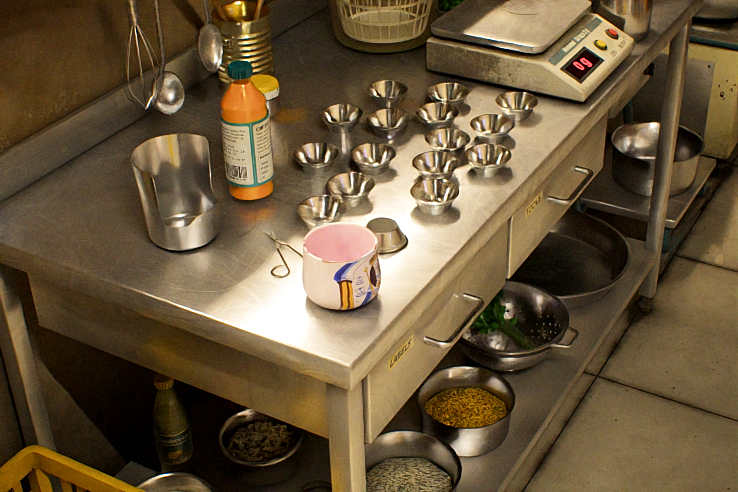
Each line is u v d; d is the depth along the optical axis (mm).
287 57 2142
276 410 1513
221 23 1935
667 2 2346
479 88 1999
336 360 1347
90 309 1626
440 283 1515
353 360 1346
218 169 1765
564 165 1885
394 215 1631
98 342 1656
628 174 2979
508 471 2107
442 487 2026
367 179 1676
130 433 2174
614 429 2477
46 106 1752
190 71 2019
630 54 2114
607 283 2513
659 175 2632
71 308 1650
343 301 1402
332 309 1435
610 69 2004
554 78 1921
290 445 2118
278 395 1495
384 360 1437
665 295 2907
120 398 2116
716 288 2928
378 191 1693
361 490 1499
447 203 1613
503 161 1740
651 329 2785
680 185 2966
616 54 2033
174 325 1476
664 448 2421
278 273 1510
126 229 1618
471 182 1709
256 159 1621
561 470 2373
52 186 1733
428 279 1489
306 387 1457
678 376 2627
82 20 1772
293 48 2180
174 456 2053
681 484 2327
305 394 1465
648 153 3154
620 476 2353
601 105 1956
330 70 2084
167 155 1585
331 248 1474
